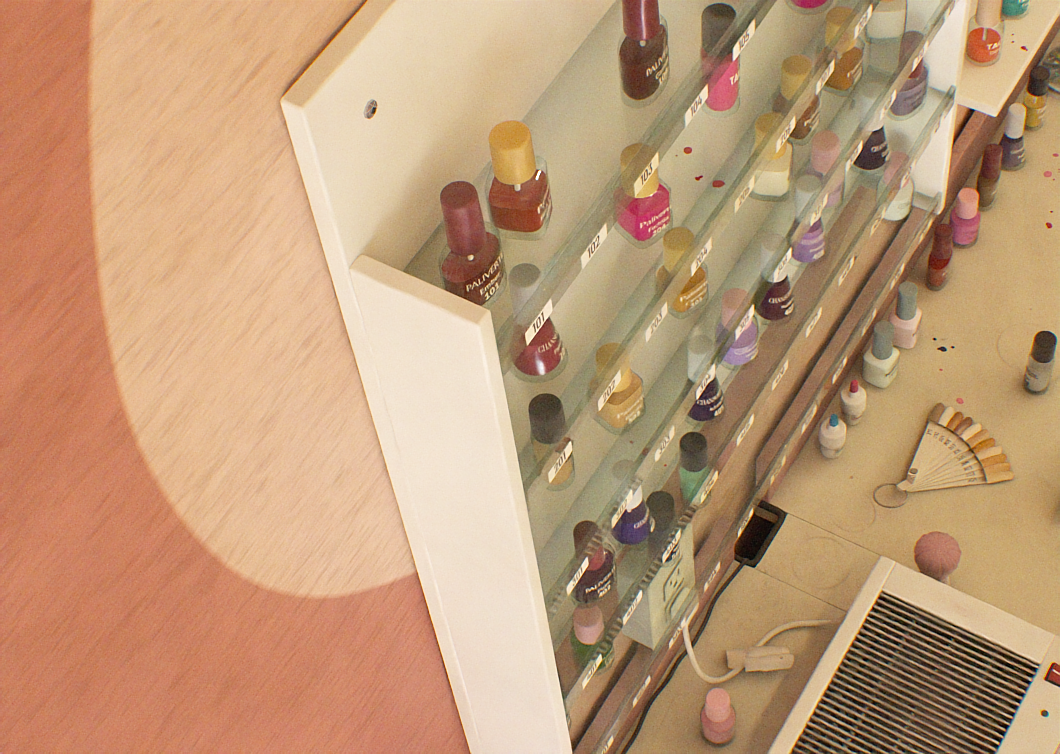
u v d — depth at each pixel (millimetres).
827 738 1654
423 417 1027
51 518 832
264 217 888
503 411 984
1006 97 1697
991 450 1870
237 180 856
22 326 761
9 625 836
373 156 922
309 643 1117
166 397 875
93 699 925
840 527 1842
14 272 743
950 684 1669
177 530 931
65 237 763
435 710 1346
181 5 769
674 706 1750
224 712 1055
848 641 1675
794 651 1771
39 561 837
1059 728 1611
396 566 1185
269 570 1035
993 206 2052
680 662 1775
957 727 1624
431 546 1163
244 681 1062
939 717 1630
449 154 992
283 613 1071
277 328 939
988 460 1863
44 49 707
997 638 1664
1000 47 1701
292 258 925
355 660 1186
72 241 768
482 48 978
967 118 2069
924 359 1946
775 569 1822
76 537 855
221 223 858
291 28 846
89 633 897
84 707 920
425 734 1347
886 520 1842
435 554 1170
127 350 832
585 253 995
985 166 2006
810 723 1635
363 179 923
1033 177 2070
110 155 767
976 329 1961
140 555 910
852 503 1856
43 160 732
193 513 939
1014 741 1608
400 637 1236
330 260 946
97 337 809
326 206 906
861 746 1648
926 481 1853
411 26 905
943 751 1612
